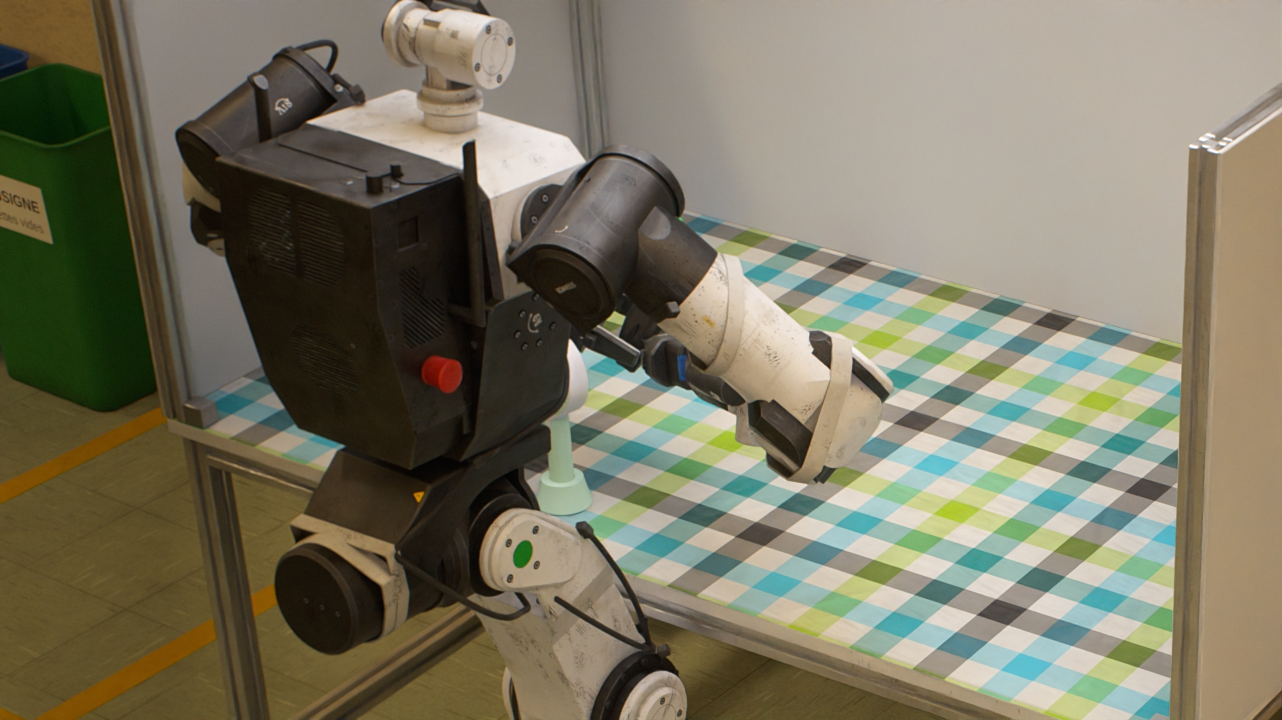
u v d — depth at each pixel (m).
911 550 3.412
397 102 2.959
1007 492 3.529
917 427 3.666
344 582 2.915
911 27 3.862
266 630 4.614
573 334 3.416
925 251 4.019
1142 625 3.276
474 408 2.909
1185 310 2.793
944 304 3.961
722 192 4.162
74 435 5.145
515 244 2.818
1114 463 3.591
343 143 2.849
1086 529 3.455
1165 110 3.715
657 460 3.589
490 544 3.030
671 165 4.189
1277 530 3.051
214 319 3.696
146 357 5.237
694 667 4.532
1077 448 3.623
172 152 3.560
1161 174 3.761
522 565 3.067
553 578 3.117
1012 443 3.632
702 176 4.168
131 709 4.425
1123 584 3.350
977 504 3.504
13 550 4.814
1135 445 3.630
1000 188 3.904
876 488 3.535
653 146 4.190
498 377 2.910
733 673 4.518
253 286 2.852
